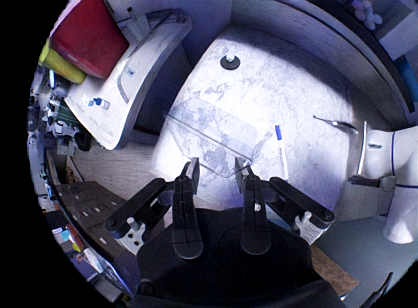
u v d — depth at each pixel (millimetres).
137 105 224
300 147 269
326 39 255
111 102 202
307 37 285
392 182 311
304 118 283
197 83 269
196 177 103
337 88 322
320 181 261
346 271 234
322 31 237
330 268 333
